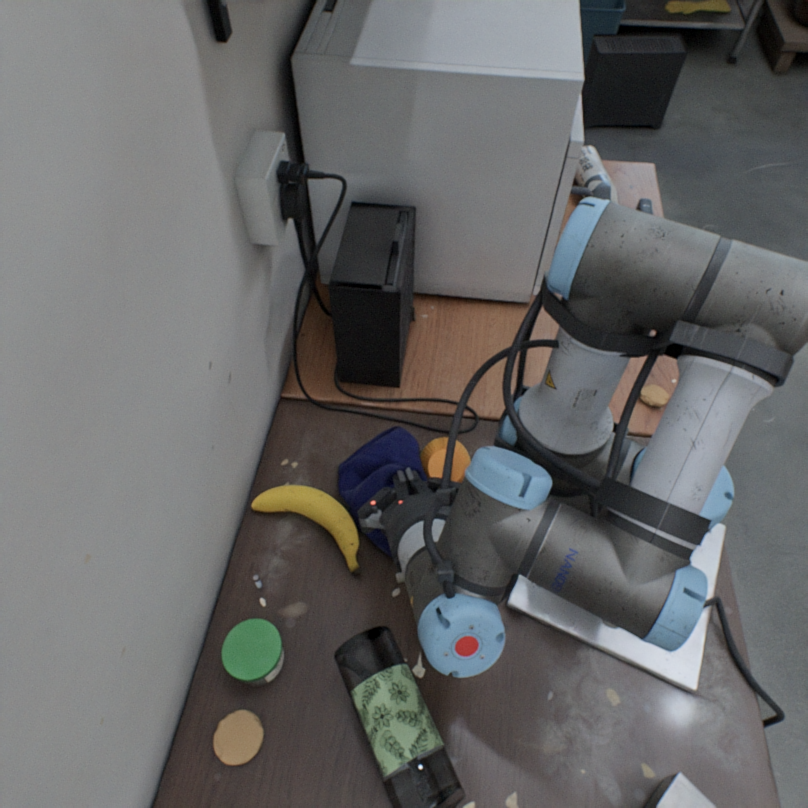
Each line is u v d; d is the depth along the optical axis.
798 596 1.561
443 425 0.875
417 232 0.916
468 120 0.773
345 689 0.673
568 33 0.784
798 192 2.519
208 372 0.636
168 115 0.502
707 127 2.792
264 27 0.701
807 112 2.860
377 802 0.615
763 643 1.493
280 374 0.909
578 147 0.784
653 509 0.420
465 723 0.655
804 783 1.332
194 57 0.538
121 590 0.506
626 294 0.442
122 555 0.501
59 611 0.425
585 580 0.430
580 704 0.667
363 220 0.838
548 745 0.645
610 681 0.681
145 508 0.531
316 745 0.642
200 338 0.607
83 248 0.408
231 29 0.576
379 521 0.641
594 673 0.686
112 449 0.468
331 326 0.983
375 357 0.862
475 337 0.973
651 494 0.431
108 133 0.423
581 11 2.799
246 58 0.656
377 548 0.766
